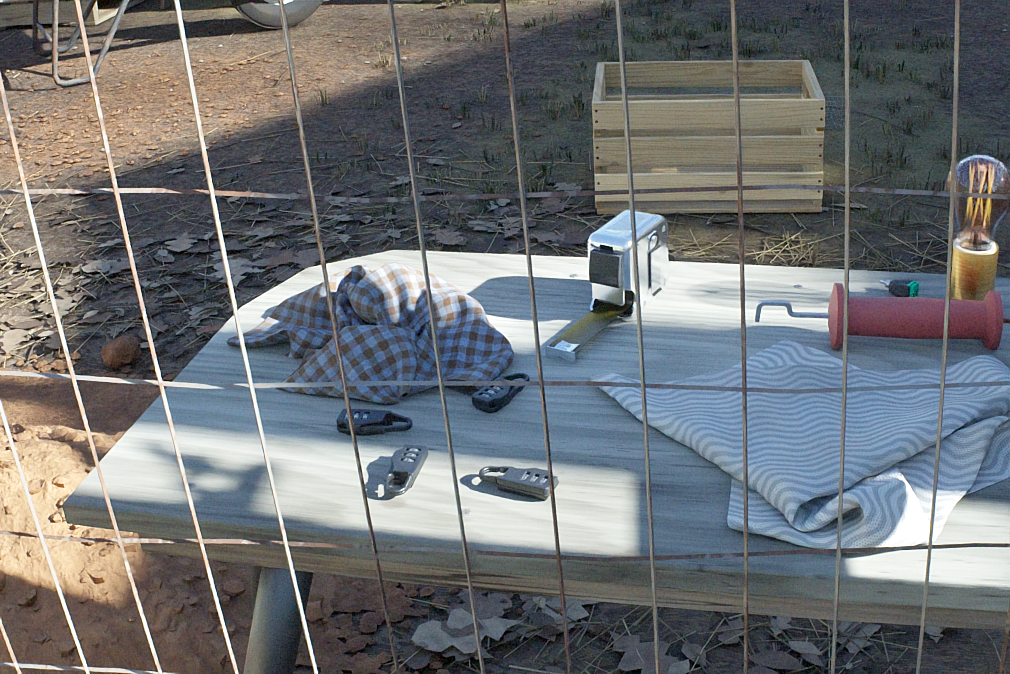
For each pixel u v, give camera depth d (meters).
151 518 0.889
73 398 2.302
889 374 1.005
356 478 0.917
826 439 0.900
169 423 0.719
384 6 5.019
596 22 4.601
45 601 1.619
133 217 3.114
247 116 3.805
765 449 0.895
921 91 3.706
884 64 3.921
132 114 3.912
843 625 1.648
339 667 1.634
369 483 0.910
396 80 4.050
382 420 0.964
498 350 1.055
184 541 0.758
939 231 2.785
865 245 2.737
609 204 2.974
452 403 1.005
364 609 1.738
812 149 2.836
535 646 1.661
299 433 0.976
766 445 0.901
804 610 0.833
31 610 1.612
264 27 4.834
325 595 1.756
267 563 0.915
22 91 4.281
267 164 3.402
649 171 3.155
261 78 4.176
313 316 1.130
